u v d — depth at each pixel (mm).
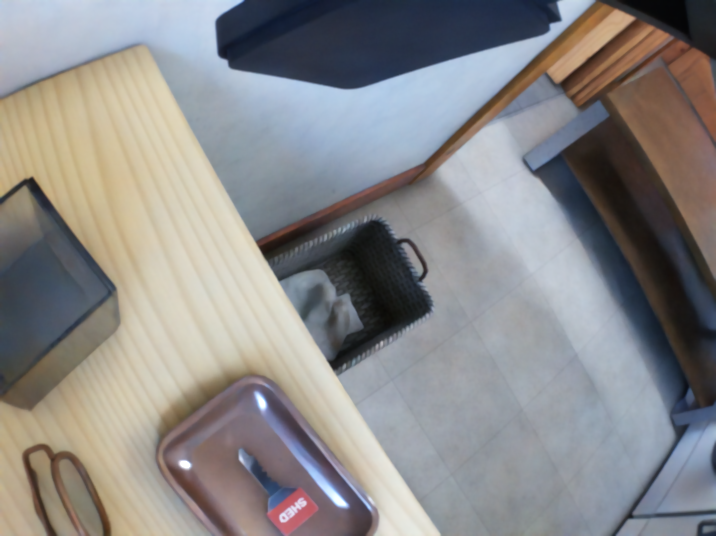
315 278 1322
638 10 55
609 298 1779
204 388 300
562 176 1879
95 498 248
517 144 1831
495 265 1605
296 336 333
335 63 75
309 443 300
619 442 1597
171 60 409
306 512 288
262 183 864
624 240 1669
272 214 1081
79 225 298
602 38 1775
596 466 1526
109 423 270
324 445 299
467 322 1498
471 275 1556
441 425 1363
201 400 297
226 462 285
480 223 1635
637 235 1713
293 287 1308
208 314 315
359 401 1298
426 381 1388
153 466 273
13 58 279
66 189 301
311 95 650
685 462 1544
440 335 1449
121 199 315
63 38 298
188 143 345
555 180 1854
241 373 312
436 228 1560
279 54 67
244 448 292
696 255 1418
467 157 1706
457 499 1309
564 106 2045
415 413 1346
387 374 1351
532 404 1499
